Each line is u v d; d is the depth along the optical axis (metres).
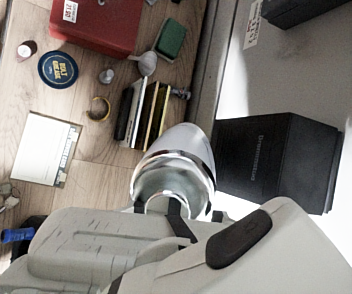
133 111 0.660
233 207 0.527
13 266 0.174
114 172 0.735
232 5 0.709
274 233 0.105
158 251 0.170
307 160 0.336
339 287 0.110
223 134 0.430
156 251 0.171
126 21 0.639
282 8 0.429
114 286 0.127
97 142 0.713
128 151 0.748
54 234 0.187
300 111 0.428
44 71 0.624
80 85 0.689
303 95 0.429
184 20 0.795
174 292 0.103
